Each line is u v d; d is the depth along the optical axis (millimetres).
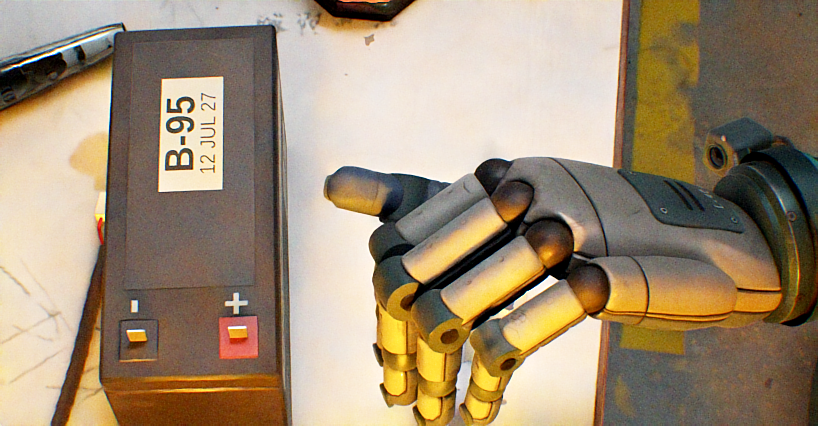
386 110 702
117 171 579
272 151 583
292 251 669
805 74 1667
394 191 539
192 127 587
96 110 701
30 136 695
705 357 1512
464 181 527
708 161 638
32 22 724
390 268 513
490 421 516
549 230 493
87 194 681
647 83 1658
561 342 650
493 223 505
